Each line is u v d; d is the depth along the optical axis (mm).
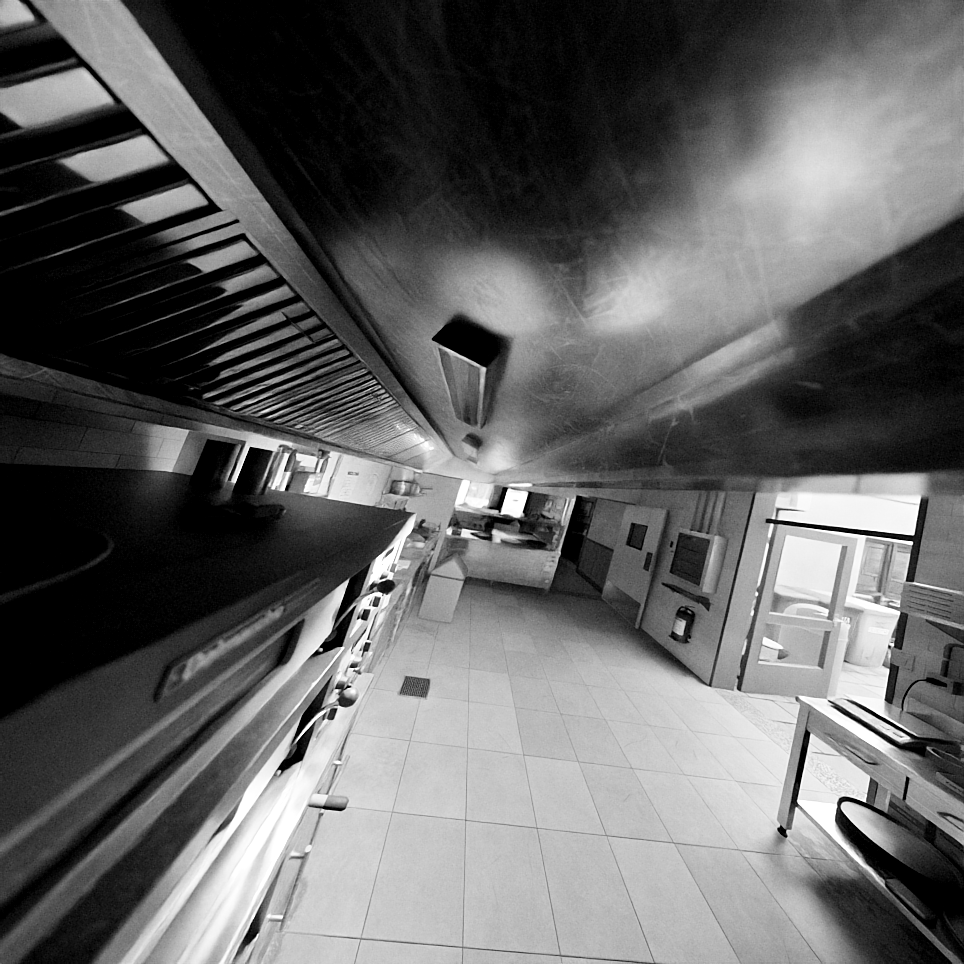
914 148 148
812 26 131
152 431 963
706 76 157
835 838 1220
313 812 823
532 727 1734
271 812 558
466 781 1353
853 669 3439
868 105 143
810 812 1318
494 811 1247
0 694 138
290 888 845
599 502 5785
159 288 465
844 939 1036
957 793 998
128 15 251
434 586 2830
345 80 242
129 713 187
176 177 362
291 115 296
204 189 377
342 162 321
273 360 744
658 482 349
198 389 685
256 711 446
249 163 383
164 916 365
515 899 989
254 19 232
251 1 222
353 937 850
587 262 295
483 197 282
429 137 253
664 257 255
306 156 337
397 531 824
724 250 229
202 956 408
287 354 748
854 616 3534
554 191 247
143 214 375
